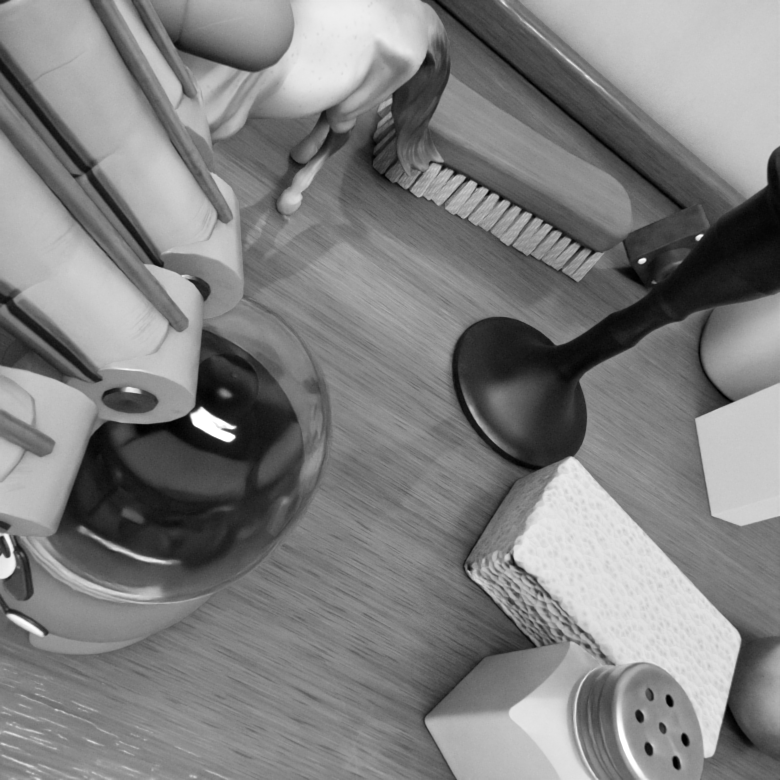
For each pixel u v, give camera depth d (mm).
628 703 234
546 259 471
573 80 542
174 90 103
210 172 104
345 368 351
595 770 237
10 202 62
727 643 351
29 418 69
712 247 293
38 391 71
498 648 332
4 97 58
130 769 239
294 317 348
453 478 359
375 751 283
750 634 427
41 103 73
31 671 236
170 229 93
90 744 237
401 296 392
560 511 329
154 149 85
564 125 559
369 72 284
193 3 111
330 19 259
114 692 245
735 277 288
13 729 228
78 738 236
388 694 295
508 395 381
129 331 80
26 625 203
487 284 435
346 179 407
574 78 541
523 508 333
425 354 384
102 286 74
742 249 282
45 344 75
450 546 341
